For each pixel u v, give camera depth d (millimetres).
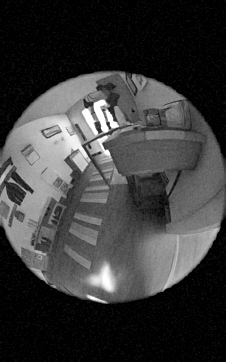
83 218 1006
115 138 168
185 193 256
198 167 125
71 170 1945
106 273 359
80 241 746
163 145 155
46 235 886
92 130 1945
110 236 691
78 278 290
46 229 950
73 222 1023
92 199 1204
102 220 873
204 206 88
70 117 1423
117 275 317
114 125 4267
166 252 322
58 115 1019
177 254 231
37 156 880
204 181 99
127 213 808
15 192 383
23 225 435
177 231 266
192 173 177
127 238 609
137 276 250
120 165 269
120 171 295
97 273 368
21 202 531
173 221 358
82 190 1529
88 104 306
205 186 94
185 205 249
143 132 134
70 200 1491
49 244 746
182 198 290
